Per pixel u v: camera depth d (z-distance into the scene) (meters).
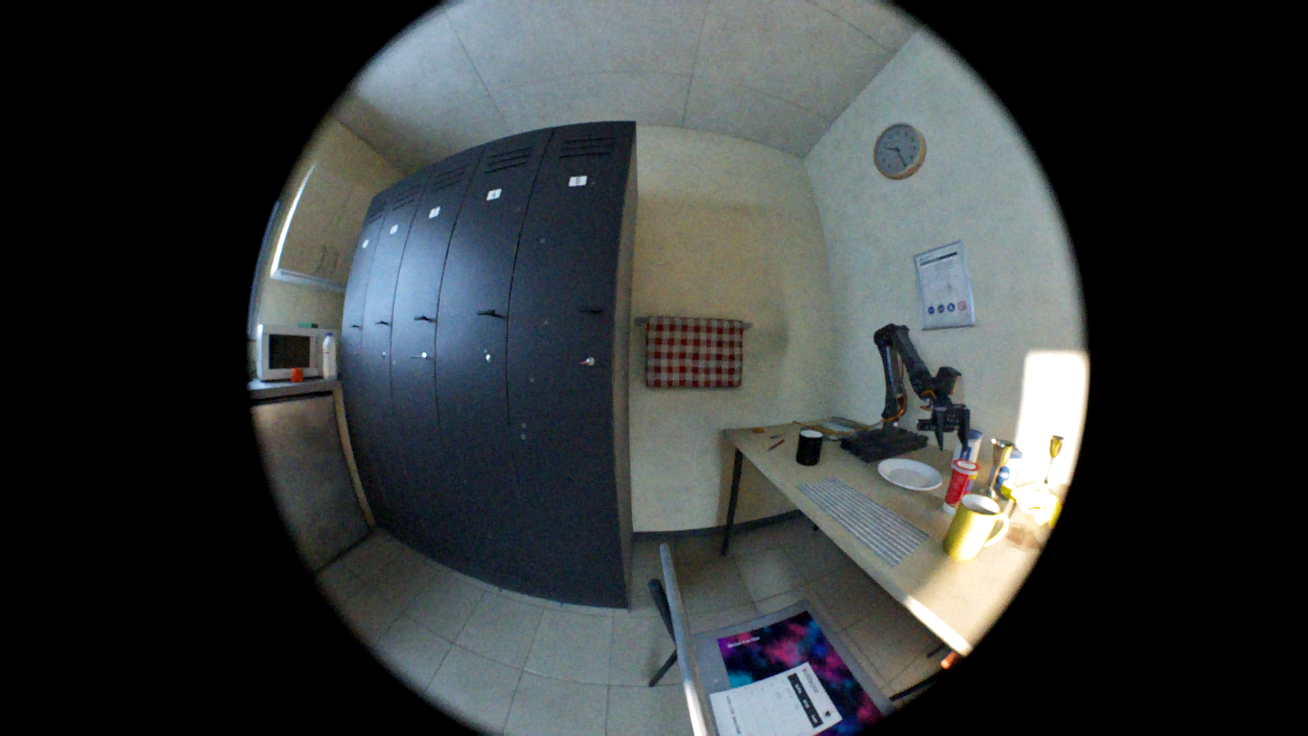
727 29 0.346
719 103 0.823
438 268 0.472
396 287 0.449
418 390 0.468
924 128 0.273
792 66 0.469
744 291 1.087
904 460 0.423
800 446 0.592
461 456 0.488
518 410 0.511
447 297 0.480
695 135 1.057
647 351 0.965
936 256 0.454
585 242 0.524
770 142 1.069
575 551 0.525
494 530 0.496
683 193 1.053
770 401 1.107
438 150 0.732
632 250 0.942
